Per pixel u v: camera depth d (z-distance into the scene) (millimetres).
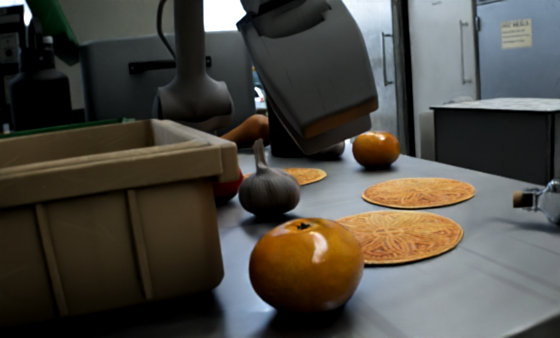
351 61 339
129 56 1030
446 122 1513
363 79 338
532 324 233
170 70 1076
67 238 237
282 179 454
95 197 242
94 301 248
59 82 864
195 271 272
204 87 707
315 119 333
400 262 326
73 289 242
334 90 336
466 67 2490
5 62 2741
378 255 339
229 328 254
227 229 434
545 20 1942
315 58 340
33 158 468
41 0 925
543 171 1245
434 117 1547
